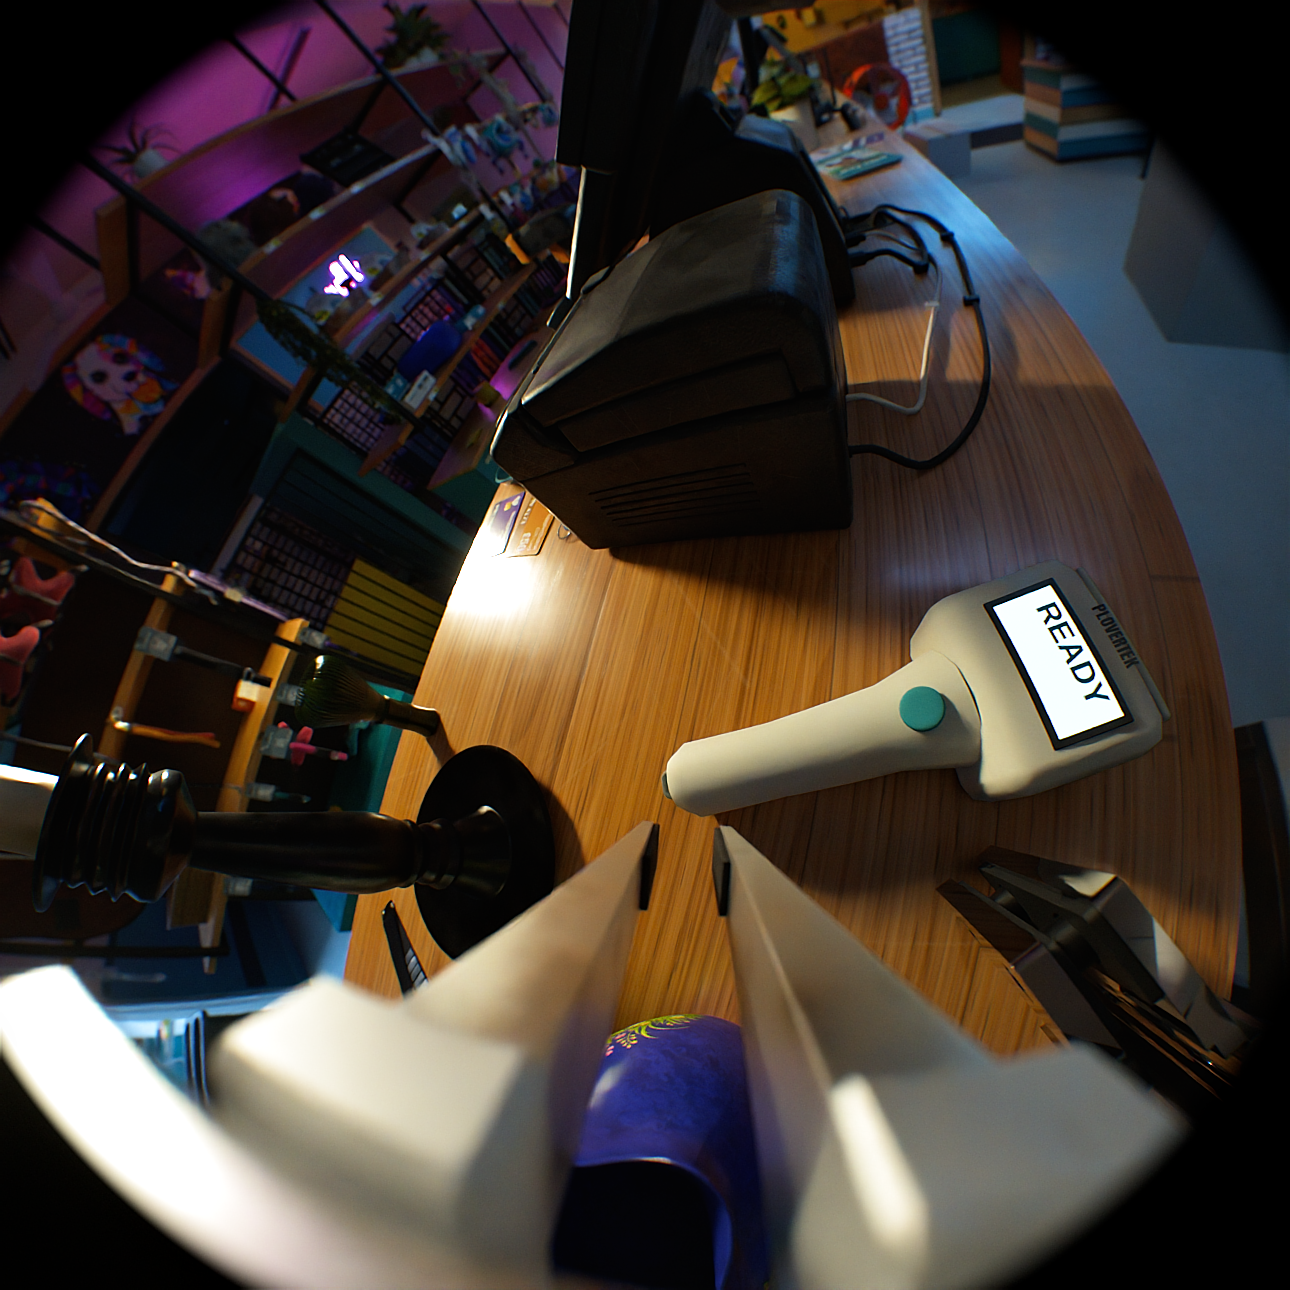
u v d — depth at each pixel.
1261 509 0.453
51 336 0.922
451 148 1.061
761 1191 0.058
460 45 1.982
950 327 0.209
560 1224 0.075
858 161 0.372
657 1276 0.061
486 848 0.237
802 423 0.145
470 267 1.789
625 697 0.245
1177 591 0.102
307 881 0.150
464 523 2.516
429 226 1.280
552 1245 0.067
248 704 1.070
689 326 0.118
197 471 3.724
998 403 0.176
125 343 1.484
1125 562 0.119
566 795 0.241
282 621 0.944
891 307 0.245
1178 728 0.091
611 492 0.226
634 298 0.140
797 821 0.169
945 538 0.174
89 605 0.749
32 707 0.608
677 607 0.250
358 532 2.076
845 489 0.174
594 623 0.283
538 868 0.226
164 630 0.874
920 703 0.124
